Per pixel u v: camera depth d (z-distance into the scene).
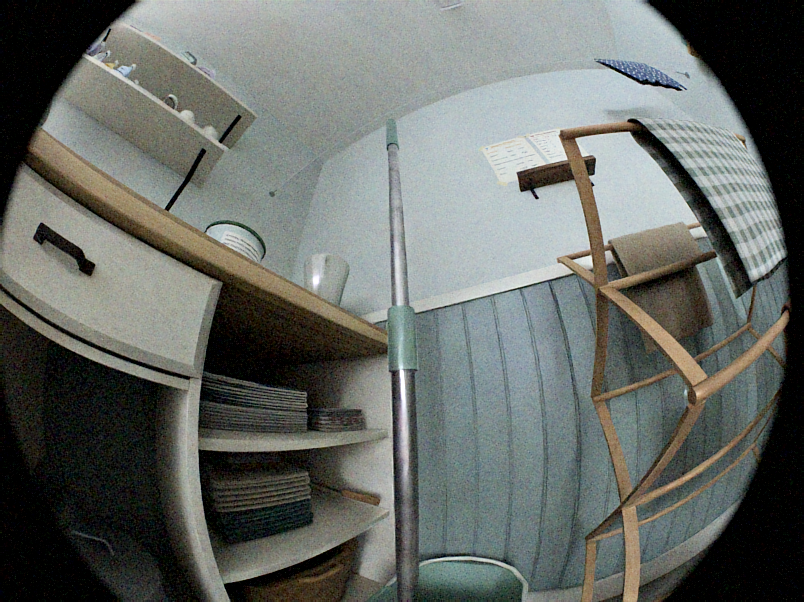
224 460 0.329
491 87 0.932
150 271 0.173
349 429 0.545
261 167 1.037
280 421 0.412
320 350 0.646
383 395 0.623
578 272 0.333
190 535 0.134
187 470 0.163
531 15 0.374
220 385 0.321
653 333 0.129
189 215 0.665
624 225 0.410
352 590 0.323
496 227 0.639
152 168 0.477
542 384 0.443
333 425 0.500
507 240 0.607
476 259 0.642
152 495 0.289
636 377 0.312
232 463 0.320
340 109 1.183
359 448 0.598
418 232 0.794
